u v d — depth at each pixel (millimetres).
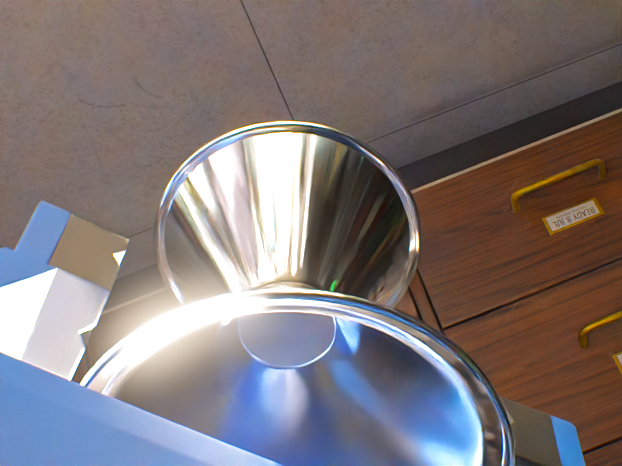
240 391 180
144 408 159
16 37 1441
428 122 1759
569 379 1420
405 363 160
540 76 1745
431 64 1669
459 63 1681
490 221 1612
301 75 1621
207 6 1487
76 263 150
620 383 1394
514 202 1589
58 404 112
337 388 180
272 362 185
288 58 1591
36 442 107
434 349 139
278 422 180
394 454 169
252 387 182
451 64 1679
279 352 184
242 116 1651
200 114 1627
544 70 1738
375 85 1672
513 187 1638
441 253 1602
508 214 1610
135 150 1646
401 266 203
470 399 144
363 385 176
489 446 148
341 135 194
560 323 1475
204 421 173
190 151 1676
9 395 110
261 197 187
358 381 177
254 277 180
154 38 1504
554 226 1572
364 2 1550
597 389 1399
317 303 134
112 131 1607
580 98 1799
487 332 1499
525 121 1802
